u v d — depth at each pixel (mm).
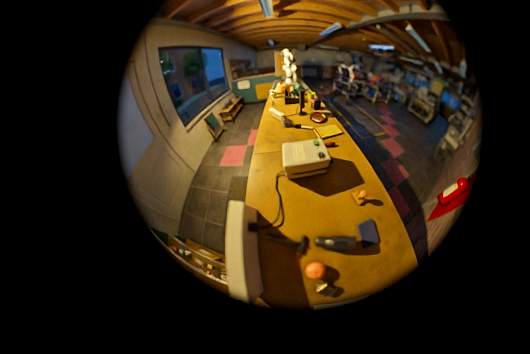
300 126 756
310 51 6753
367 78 4512
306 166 386
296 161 384
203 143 1573
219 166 1394
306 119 864
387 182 1076
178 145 893
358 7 932
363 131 2154
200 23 822
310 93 1241
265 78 3175
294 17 1760
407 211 583
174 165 724
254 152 570
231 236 134
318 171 434
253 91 3350
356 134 2079
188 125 1184
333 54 7064
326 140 650
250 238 171
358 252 139
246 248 127
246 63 4334
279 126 787
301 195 372
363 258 111
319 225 261
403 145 1631
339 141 637
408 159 1299
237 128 2339
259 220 270
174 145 806
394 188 957
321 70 7361
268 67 6876
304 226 262
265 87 3272
